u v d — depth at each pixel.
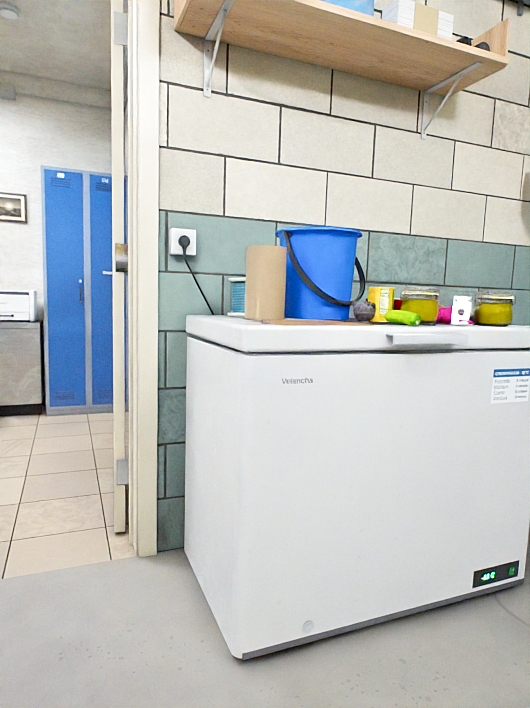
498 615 1.414
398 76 1.759
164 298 1.599
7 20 2.865
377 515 1.256
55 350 3.476
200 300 1.647
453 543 1.375
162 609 1.394
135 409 1.626
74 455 2.693
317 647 1.260
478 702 1.101
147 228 1.538
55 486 2.254
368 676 1.168
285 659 1.215
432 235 1.984
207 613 1.382
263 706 1.072
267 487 1.121
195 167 1.584
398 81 1.799
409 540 1.310
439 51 1.577
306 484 1.161
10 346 3.362
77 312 3.500
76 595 1.446
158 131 1.515
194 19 1.438
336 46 1.565
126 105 3.701
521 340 1.368
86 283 3.498
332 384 1.153
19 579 1.517
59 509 2.016
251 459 1.096
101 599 1.430
